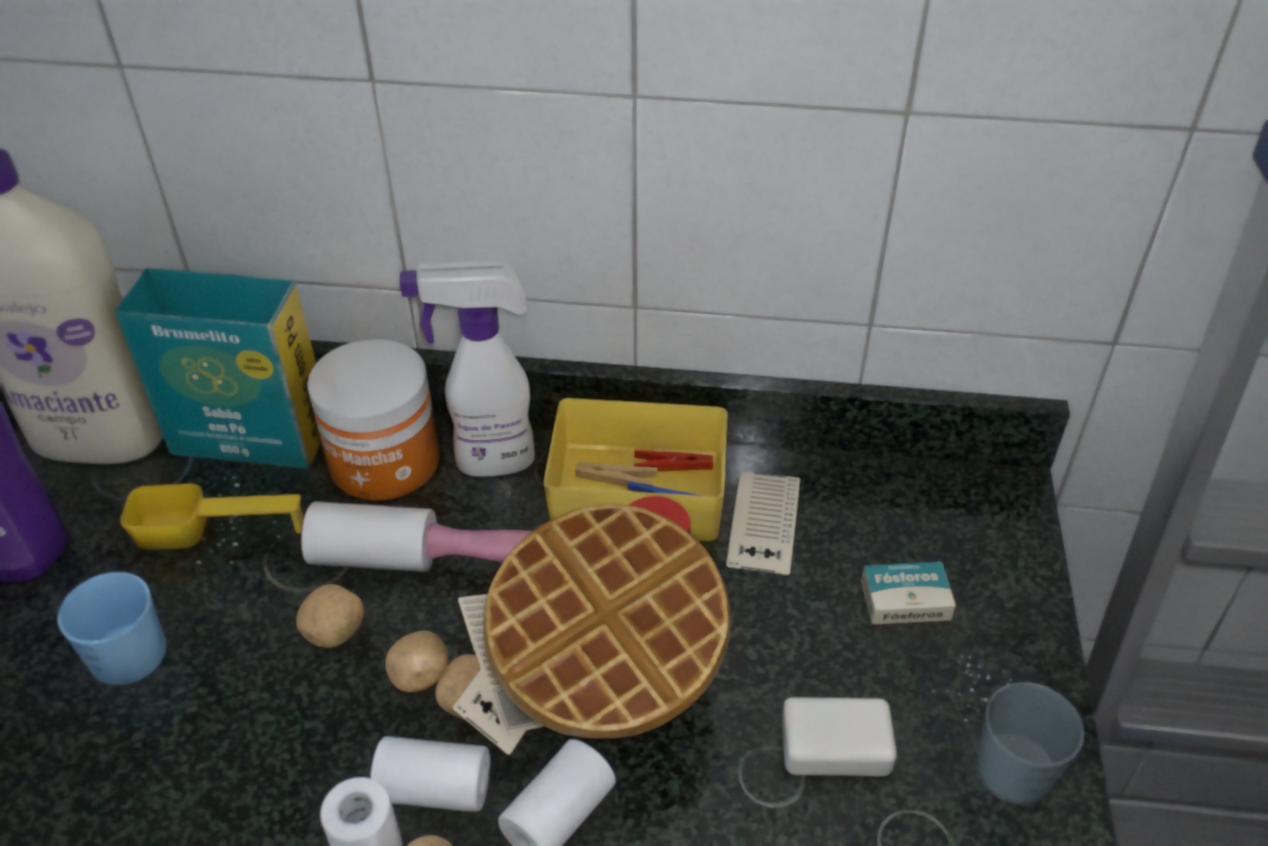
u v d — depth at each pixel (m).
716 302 1.022
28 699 0.915
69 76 0.945
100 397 1.035
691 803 0.851
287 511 1.009
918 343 1.026
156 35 0.910
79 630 0.923
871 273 0.982
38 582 0.996
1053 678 0.925
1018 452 1.074
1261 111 0.843
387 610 0.974
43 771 0.871
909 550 1.017
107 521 1.044
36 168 1.012
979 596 0.982
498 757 0.878
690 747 0.883
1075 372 1.027
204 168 0.991
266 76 0.925
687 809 0.848
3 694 0.918
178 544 1.012
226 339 0.987
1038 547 1.019
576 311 1.049
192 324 0.980
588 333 1.065
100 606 0.937
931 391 1.057
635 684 0.827
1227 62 0.822
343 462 1.029
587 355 1.083
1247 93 0.835
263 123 0.953
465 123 0.930
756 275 0.997
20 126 0.984
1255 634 1.238
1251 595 1.197
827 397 1.056
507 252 1.013
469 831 0.837
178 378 1.028
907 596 0.957
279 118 0.948
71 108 0.966
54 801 0.854
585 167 0.945
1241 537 0.977
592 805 0.823
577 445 1.101
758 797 0.854
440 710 0.907
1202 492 0.955
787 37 0.849
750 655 0.941
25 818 0.845
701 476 1.075
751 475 1.080
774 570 1.002
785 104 0.887
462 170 0.961
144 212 1.031
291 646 0.949
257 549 1.021
